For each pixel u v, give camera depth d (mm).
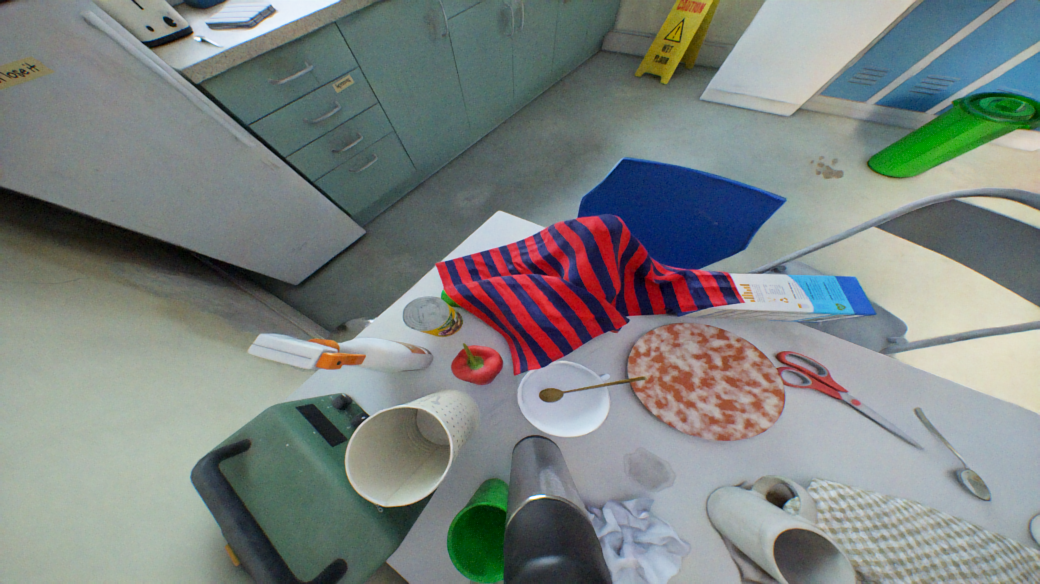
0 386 320
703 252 668
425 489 249
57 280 575
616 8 1964
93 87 590
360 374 459
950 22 1219
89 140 630
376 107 1122
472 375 379
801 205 1389
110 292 637
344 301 1334
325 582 216
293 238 1173
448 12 1094
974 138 1164
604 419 339
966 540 294
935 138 1230
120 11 671
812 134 1618
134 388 415
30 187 611
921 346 618
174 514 288
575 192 1549
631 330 459
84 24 539
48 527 233
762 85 1615
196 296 881
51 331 437
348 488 268
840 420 378
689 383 410
